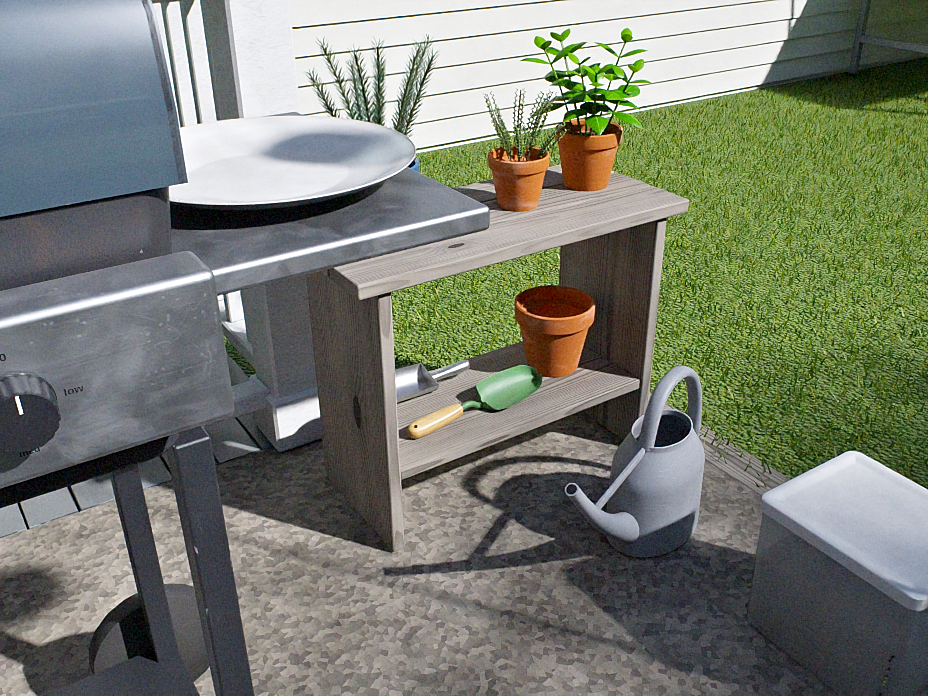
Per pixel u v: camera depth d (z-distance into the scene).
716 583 1.516
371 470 1.563
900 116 4.112
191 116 1.967
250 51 1.503
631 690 1.323
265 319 1.724
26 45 0.520
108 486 1.755
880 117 4.118
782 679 1.339
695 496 1.571
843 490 1.344
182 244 0.698
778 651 1.386
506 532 1.633
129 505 1.103
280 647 1.398
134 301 0.558
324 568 1.553
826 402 2.016
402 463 1.538
